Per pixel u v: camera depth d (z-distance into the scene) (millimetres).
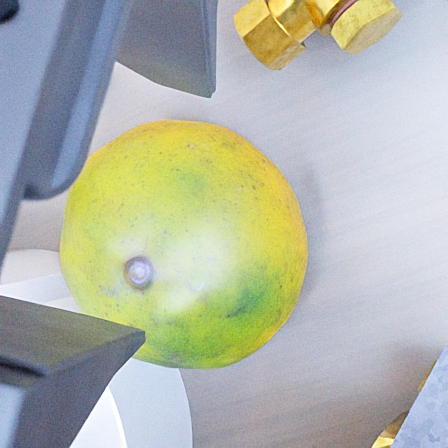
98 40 68
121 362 124
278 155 264
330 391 270
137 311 218
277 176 230
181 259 212
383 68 247
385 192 253
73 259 223
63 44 56
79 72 66
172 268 213
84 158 69
